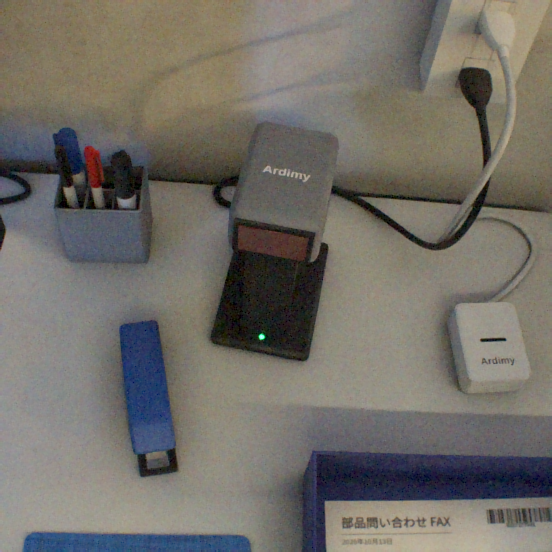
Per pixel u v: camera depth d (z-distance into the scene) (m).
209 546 0.581
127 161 0.605
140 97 0.700
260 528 0.593
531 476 0.604
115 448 0.620
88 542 0.576
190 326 0.686
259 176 0.538
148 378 0.603
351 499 0.606
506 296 0.724
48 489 0.598
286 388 0.659
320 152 0.559
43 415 0.631
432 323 0.703
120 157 0.606
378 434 0.642
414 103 0.689
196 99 0.699
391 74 0.659
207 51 0.647
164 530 0.587
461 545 0.589
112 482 0.605
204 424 0.637
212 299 0.702
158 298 0.699
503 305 0.681
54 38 0.639
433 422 0.650
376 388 0.664
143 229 0.672
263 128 0.570
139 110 0.715
